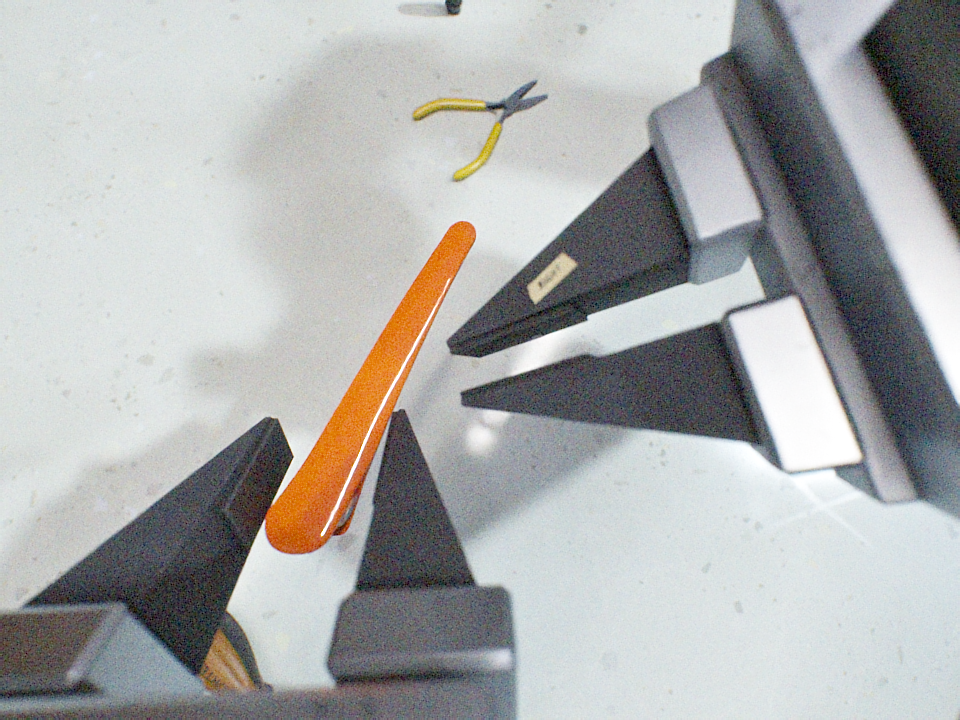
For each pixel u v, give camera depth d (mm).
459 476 309
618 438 313
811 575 296
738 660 286
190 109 364
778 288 76
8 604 295
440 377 322
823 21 55
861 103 53
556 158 354
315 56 373
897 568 296
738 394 70
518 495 306
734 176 68
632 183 80
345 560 299
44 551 301
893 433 63
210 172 353
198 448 313
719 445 312
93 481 309
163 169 354
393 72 370
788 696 282
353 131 360
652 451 311
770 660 286
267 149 357
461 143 357
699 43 373
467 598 65
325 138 359
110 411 319
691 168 71
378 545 79
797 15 56
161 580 77
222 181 352
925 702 281
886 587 294
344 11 381
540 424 315
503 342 103
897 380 56
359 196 349
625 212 81
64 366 325
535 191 349
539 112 362
